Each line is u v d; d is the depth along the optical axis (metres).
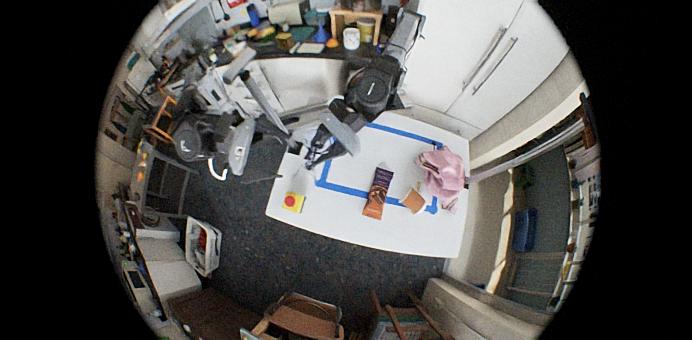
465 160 0.655
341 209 0.599
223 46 0.793
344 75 1.304
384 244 0.562
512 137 0.595
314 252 1.238
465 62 0.494
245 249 1.217
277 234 1.272
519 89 0.416
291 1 0.638
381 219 0.588
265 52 0.690
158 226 0.868
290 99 1.136
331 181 0.627
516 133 0.557
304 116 0.708
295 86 0.975
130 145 1.210
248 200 1.348
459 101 0.749
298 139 0.676
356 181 0.628
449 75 0.613
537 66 0.210
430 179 0.587
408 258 1.219
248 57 0.226
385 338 0.612
